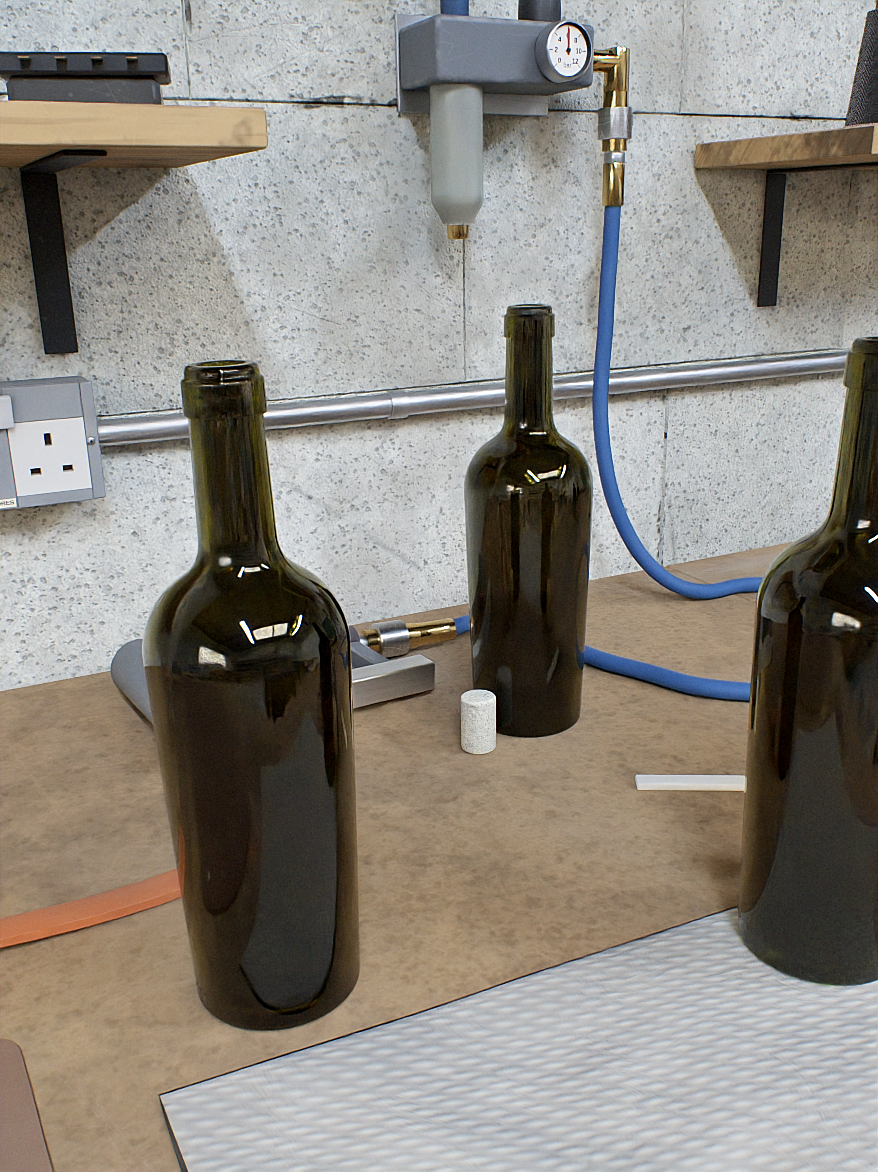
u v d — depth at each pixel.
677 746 0.732
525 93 0.897
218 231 0.837
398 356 0.934
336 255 0.885
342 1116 0.430
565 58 0.832
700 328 1.070
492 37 0.815
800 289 1.114
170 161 0.729
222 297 0.853
